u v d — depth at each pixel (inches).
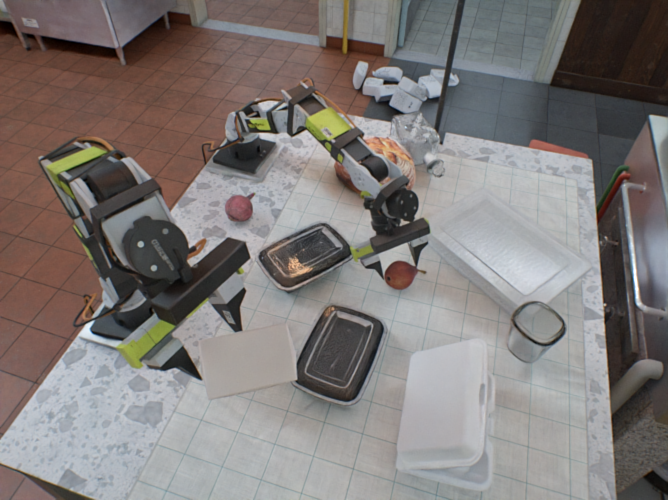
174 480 34.59
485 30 153.91
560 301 45.33
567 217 52.73
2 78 131.81
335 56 141.36
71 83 130.27
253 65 137.40
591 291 46.21
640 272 51.66
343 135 41.89
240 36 149.13
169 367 23.05
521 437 36.90
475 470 34.66
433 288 46.18
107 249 21.63
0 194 101.04
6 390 72.52
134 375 39.99
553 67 129.32
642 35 117.07
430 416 33.15
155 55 140.78
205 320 43.61
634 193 58.65
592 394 39.31
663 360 42.56
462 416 31.45
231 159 56.82
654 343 44.91
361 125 63.71
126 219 21.15
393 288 46.13
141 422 37.40
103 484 34.39
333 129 42.29
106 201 20.42
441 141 60.84
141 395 38.85
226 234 50.58
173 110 122.10
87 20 126.27
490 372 38.59
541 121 120.78
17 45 144.43
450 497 34.05
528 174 57.44
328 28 140.88
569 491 34.36
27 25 133.47
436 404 33.46
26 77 132.22
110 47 143.84
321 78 133.07
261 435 36.81
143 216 20.43
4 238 92.86
